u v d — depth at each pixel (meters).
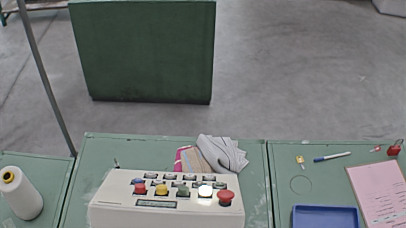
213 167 0.983
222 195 0.717
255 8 3.530
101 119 2.395
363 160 1.055
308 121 2.419
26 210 0.838
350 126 2.389
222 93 2.603
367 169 1.025
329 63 2.907
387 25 3.486
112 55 2.196
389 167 1.027
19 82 2.665
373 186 0.977
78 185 0.976
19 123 2.342
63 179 0.987
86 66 2.265
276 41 3.107
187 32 2.059
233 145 1.087
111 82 2.367
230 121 2.408
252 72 2.783
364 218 0.900
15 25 3.329
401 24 3.543
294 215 0.890
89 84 2.385
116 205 0.704
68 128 2.327
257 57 2.925
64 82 2.666
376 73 2.842
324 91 2.647
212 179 0.859
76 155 1.079
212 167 0.988
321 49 3.052
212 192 0.792
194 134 2.320
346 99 2.590
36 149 2.183
